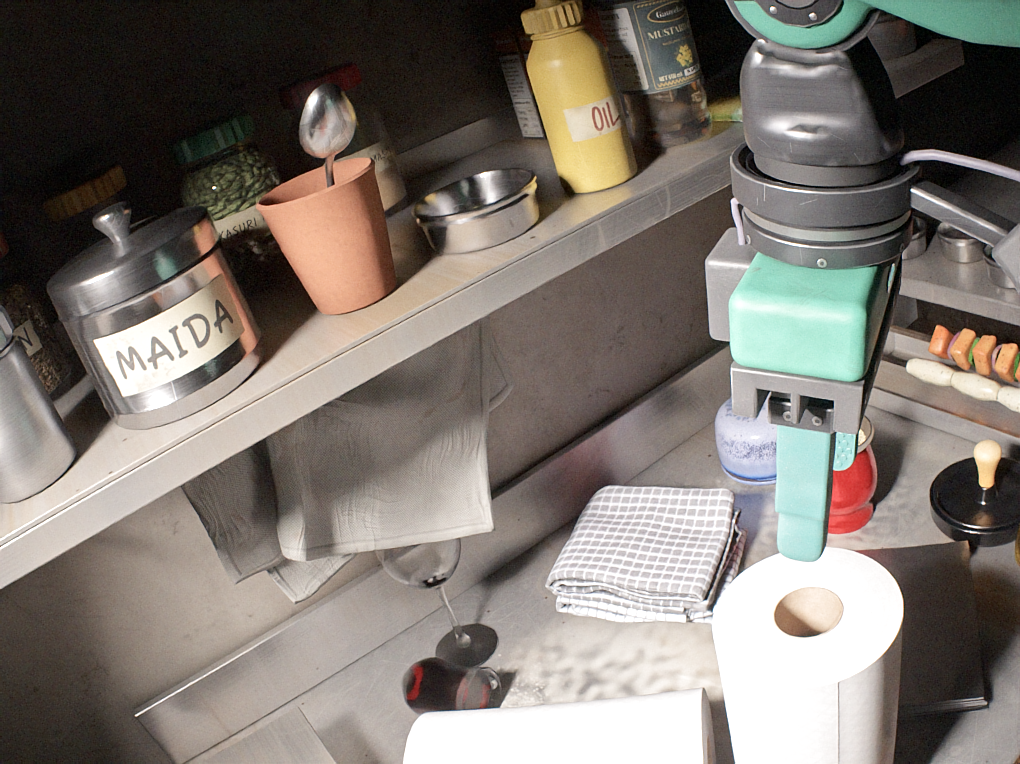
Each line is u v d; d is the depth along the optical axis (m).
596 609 0.874
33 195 0.655
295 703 0.892
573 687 0.810
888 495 0.897
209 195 0.628
